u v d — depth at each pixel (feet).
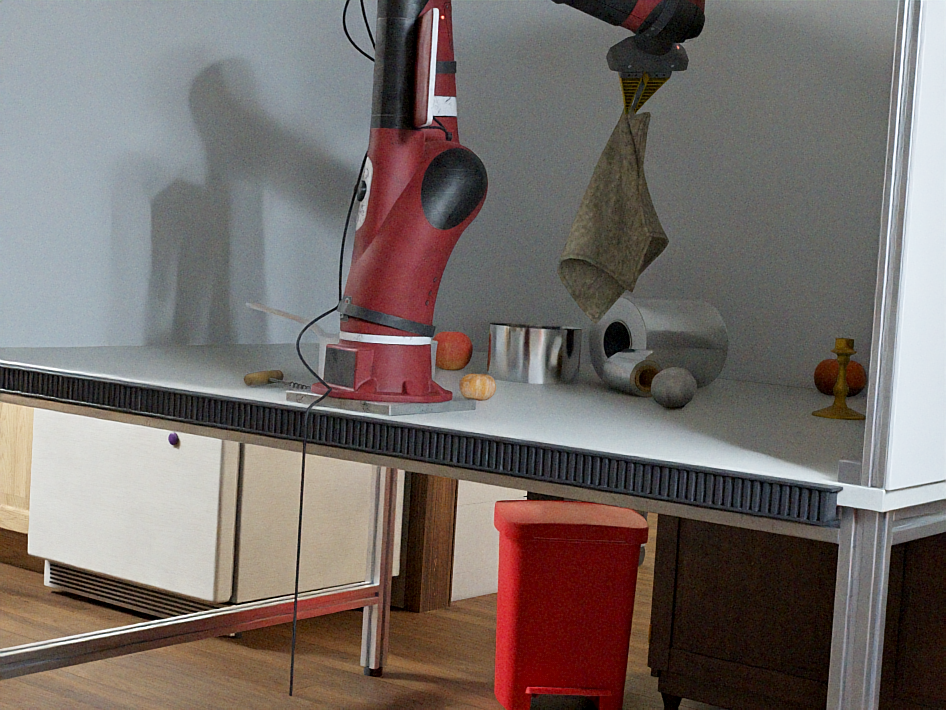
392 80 8.174
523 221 12.652
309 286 12.641
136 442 14.520
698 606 12.284
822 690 11.681
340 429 7.955
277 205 12.298
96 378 9.009
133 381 8.936
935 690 11.184
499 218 12.783
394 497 13.357
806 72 11.259
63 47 10.667
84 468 14.949
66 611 14.939
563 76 12.418
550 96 12.489
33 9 10.462
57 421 15.171
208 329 11.867
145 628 11.417
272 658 13.756
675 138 11.863
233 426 8.361
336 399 8.138
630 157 9.803
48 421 15.249
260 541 14.299
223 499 13.926
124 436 14.615
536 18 12.553
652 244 10.117
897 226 6.388
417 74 8.094
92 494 14.887
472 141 12.925
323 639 14.500
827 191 11.182
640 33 8.689
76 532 15.028
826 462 7.196
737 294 11.591
